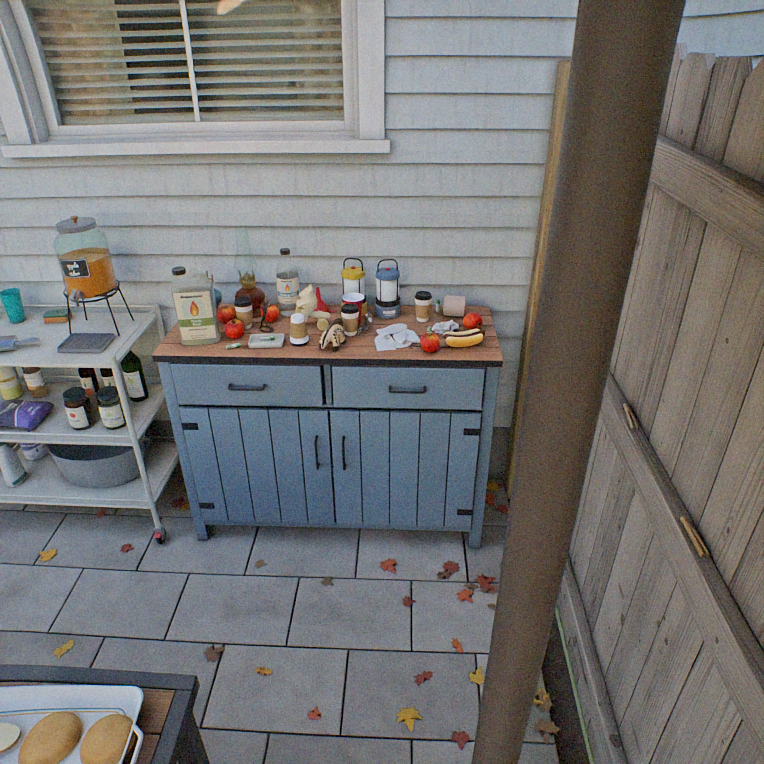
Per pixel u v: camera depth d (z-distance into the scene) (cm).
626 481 153.3
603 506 170.8
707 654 109.6
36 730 109.7
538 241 219.4
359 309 219.7
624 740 148.6
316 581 233.8
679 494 123.3
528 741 180.6
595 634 174.5
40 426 234.6
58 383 262.5
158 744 110.2
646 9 20.6
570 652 199.6
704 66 114.2
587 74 22.4
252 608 223.3
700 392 115.3
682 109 123.5
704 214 106.5
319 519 240.9
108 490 249.9
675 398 126.3
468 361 200.8
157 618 219.3
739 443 101.0
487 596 227.2
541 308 28.3
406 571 237.8
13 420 230.0
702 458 113.9
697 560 108.2
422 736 182.2
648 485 130.0
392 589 230.3
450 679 198.5
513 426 262.2
